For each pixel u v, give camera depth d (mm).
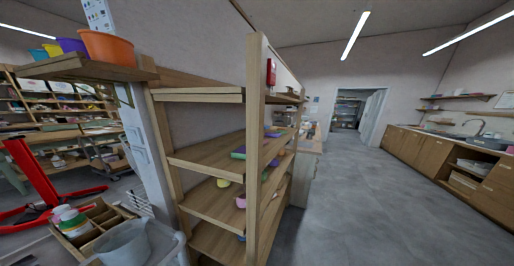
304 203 1417
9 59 2287
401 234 1177
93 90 3043
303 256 984
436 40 2733
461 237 1164
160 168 503
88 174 1988
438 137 1991
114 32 339
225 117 808
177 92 360
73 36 2815
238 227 462
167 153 484
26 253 428
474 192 1467
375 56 3147
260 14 2439
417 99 3111
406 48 2922
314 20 2568
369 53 3169
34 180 1179
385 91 3308
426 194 1738
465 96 2159
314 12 2348
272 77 1313
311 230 1191
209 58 623
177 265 548
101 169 1709
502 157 1305
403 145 2737
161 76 445
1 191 1578
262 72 268
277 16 2481
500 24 2034
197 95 344
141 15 379
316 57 3582
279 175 811
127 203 1447
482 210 1376
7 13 2212
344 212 1405
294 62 3814
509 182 1230
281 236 1130
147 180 539
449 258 997
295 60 3789
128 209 592
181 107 538
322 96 3821
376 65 3190
